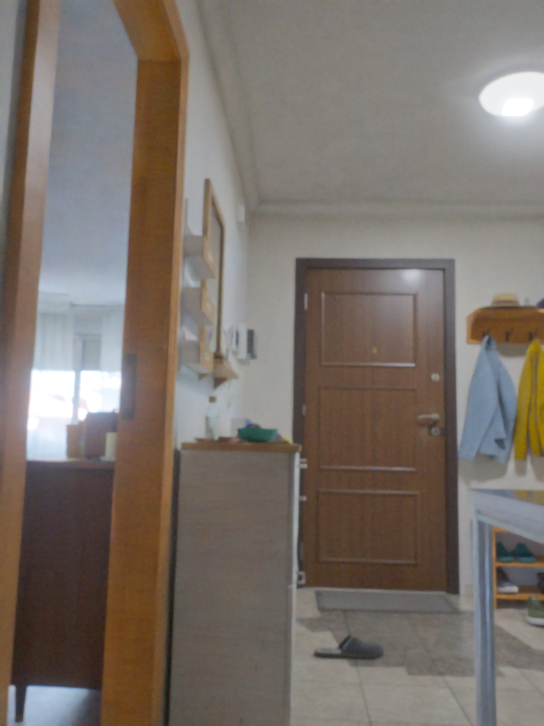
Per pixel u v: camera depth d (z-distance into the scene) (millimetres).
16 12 860
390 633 3047
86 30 2526
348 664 2598
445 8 2351
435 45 2568
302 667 2550
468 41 2537
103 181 3991
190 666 1869
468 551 3943
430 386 4090
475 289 4160
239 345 3569
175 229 1861
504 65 2690
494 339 4092
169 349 1807
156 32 1782
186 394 2141
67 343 7483
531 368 3967
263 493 1925
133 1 1659
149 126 1903
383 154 3532
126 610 1706
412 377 4104
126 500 1758
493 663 1530
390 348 4137
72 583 1982
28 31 882
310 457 4070
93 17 2448
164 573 1766
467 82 2821
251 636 1872
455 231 4219
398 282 4192
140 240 1857
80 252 5509
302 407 4098
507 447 3945
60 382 7413
